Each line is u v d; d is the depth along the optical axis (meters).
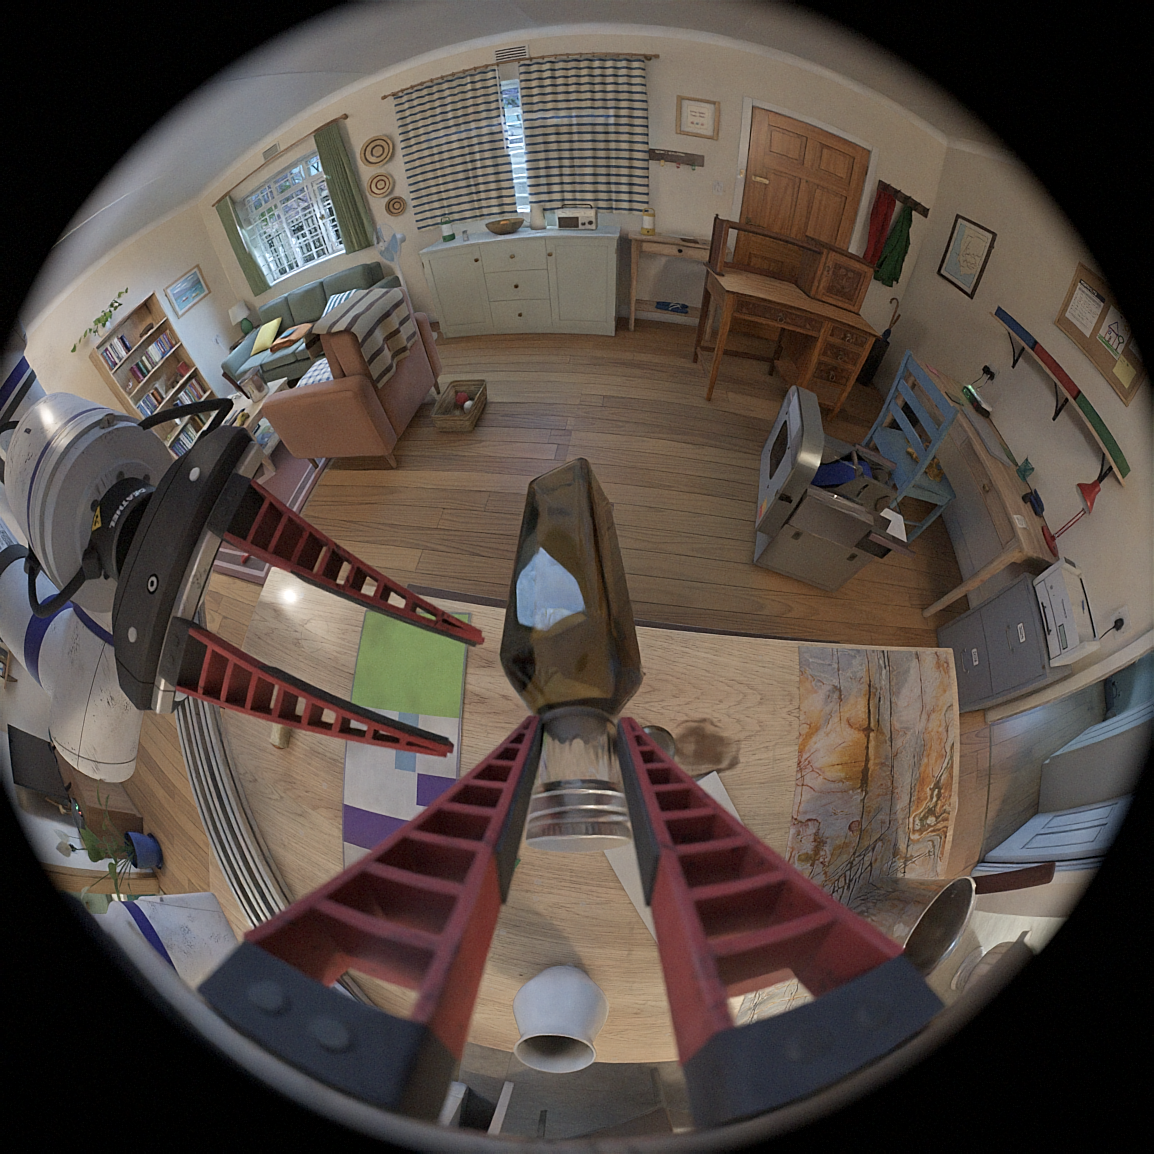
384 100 0.732
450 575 1.510
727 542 1.532
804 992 0.222
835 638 1.293
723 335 1.584
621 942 0.345
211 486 0.093
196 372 1.902
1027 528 0.651
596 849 0.096
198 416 2.145
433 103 0.842
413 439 1.935
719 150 1.128
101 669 0.092
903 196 0.774
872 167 0.718
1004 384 0.818
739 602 1.400
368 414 1.438
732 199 1.458
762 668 0.543
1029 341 0.435
